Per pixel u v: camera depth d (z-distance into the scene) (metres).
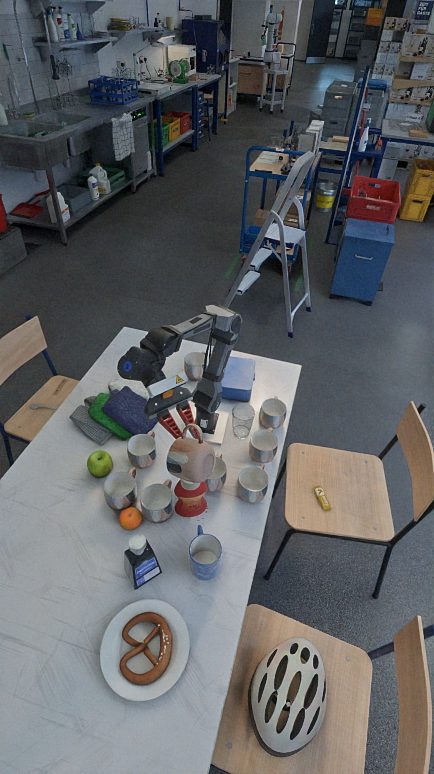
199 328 1.055
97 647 0.934
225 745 1.038
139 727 0.837
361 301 3.479
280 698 1.013
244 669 1.157
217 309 1.144
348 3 17.040
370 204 3.326
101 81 4.556
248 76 9.105
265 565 1.825
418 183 4.568
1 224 3.483
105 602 1.004
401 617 1.697
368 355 2.950
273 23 7.926
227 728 1.062
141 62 5.621
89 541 1.112
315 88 11.765
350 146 3.647
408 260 4.082
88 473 1.267
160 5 5.922
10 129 3.643
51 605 0.993
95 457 1.235
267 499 1.230
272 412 1.474
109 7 4.830
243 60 8.915
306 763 1.021
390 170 4.970
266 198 5.153
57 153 3.666
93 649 0.931
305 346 2.992
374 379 2.764
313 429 2.417
